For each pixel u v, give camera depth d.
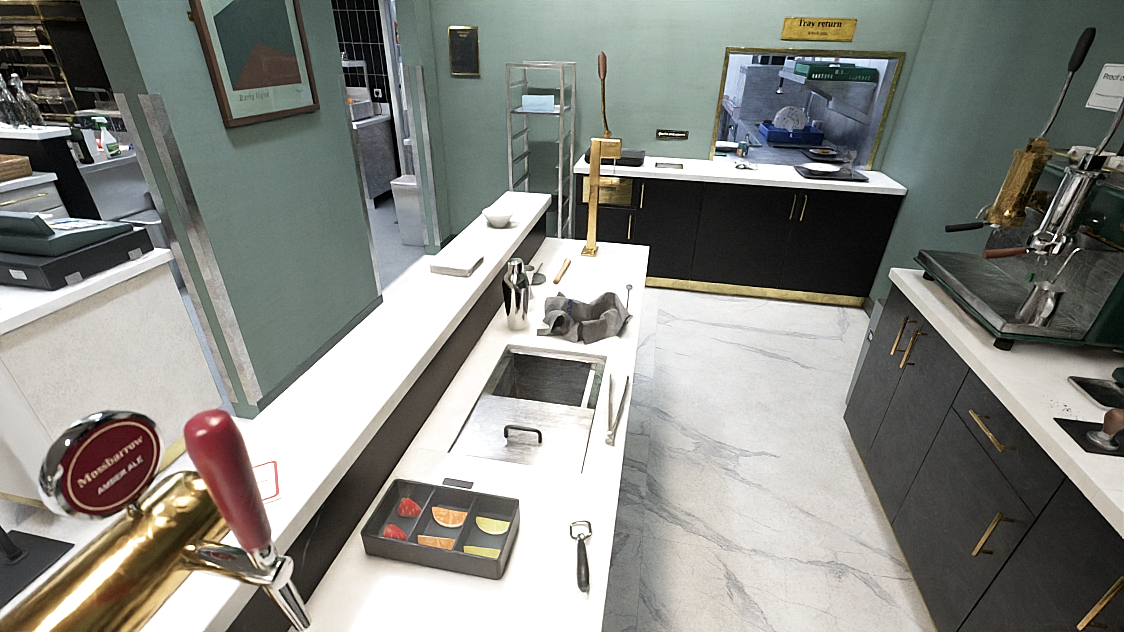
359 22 5.244
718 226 3.580
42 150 3.076
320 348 2.872
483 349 1.462
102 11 1.649
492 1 3.609
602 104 1.851
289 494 0.741
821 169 3.543
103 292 1.848
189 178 1.955
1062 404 1.292
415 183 4.314
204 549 0.425
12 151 3.122
